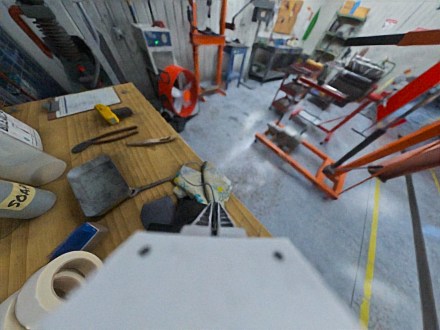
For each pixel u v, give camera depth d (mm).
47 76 1143
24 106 448
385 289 957
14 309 123
